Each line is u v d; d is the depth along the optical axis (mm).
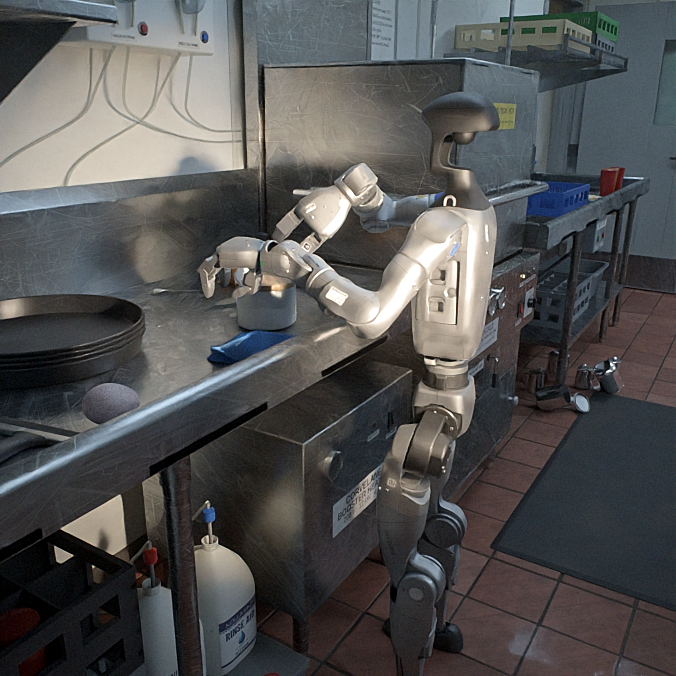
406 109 1745
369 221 1403
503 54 2974
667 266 5086
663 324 4387
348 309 1093
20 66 1259
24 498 697
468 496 2394
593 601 1882
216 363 1190
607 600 1887
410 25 2805
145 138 1730
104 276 1610
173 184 1769
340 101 1838
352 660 1670
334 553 1644
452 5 3108
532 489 2431
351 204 1249
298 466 1451
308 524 1508
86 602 915
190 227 1825
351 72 1798
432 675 1628
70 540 1038
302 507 1480
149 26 1529
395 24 2678
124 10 1465
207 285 1235
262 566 1601
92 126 1589
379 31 2589
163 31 1566
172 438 872
